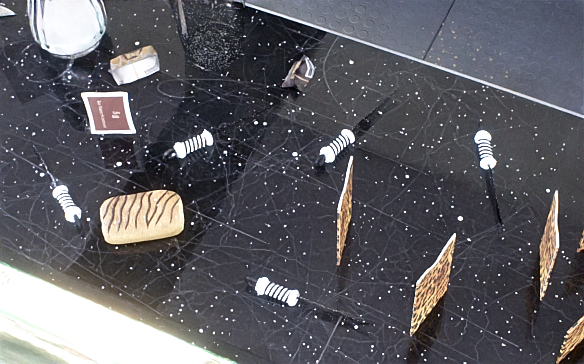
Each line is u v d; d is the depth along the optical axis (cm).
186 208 110.0
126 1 125.8
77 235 108.6
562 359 99.7
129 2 125.7
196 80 118.9
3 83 119.7
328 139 114.1
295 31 122.3
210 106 116.9
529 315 102.3
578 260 105.3
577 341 99.5
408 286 104.4
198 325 102.8
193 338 104.3
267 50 120.9
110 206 107.4
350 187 104.0
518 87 237.3
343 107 116.3
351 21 249.1
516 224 107.8
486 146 111.3
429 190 110.3
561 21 247.6
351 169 102.2
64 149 114.5
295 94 117.4
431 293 99.7
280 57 120.3
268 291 103.3
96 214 109.9
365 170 111.8
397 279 104.8
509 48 243.5
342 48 120.8
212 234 108.2
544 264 102.3
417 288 94.7
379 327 102.1
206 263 106.5
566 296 103.2
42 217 109.9
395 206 109.3
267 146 113.8
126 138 115.0
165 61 120.6
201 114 116.4
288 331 102.2
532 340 100.8
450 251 97.8
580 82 237.7
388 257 106.2
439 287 101.1
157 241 108.0
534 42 244.3
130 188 111.5
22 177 112.7
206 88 118.3
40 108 117.6
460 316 102.5
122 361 148.1
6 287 158.4
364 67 119.2
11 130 116.1
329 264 106.0
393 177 111.2
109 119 113.1
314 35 121.9
